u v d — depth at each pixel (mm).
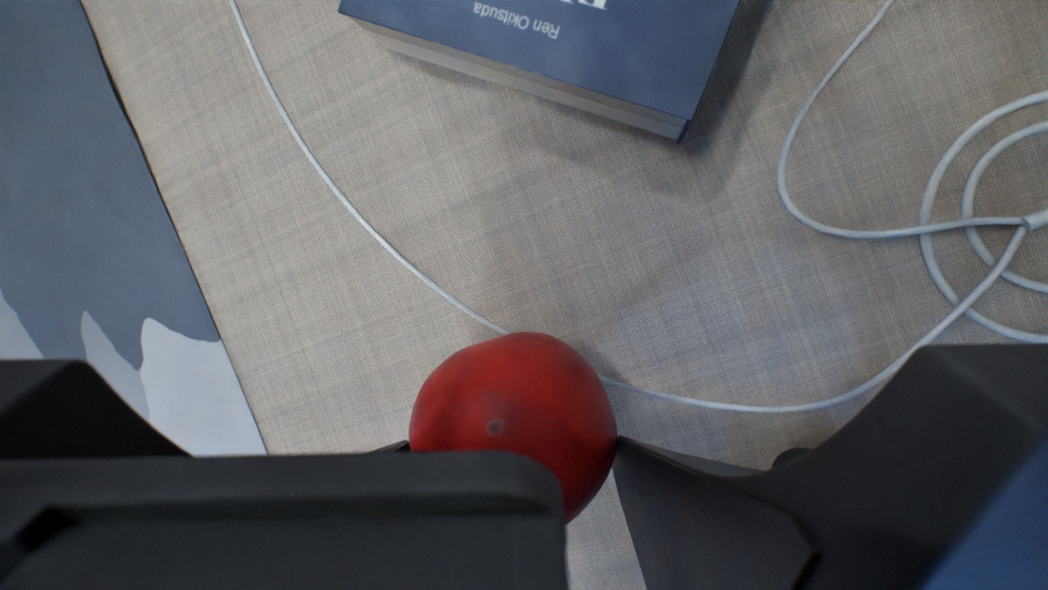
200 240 202
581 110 163
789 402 157
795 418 157
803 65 147
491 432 112
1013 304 141
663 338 164
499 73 154
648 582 113
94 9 203
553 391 117
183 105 198
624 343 167
